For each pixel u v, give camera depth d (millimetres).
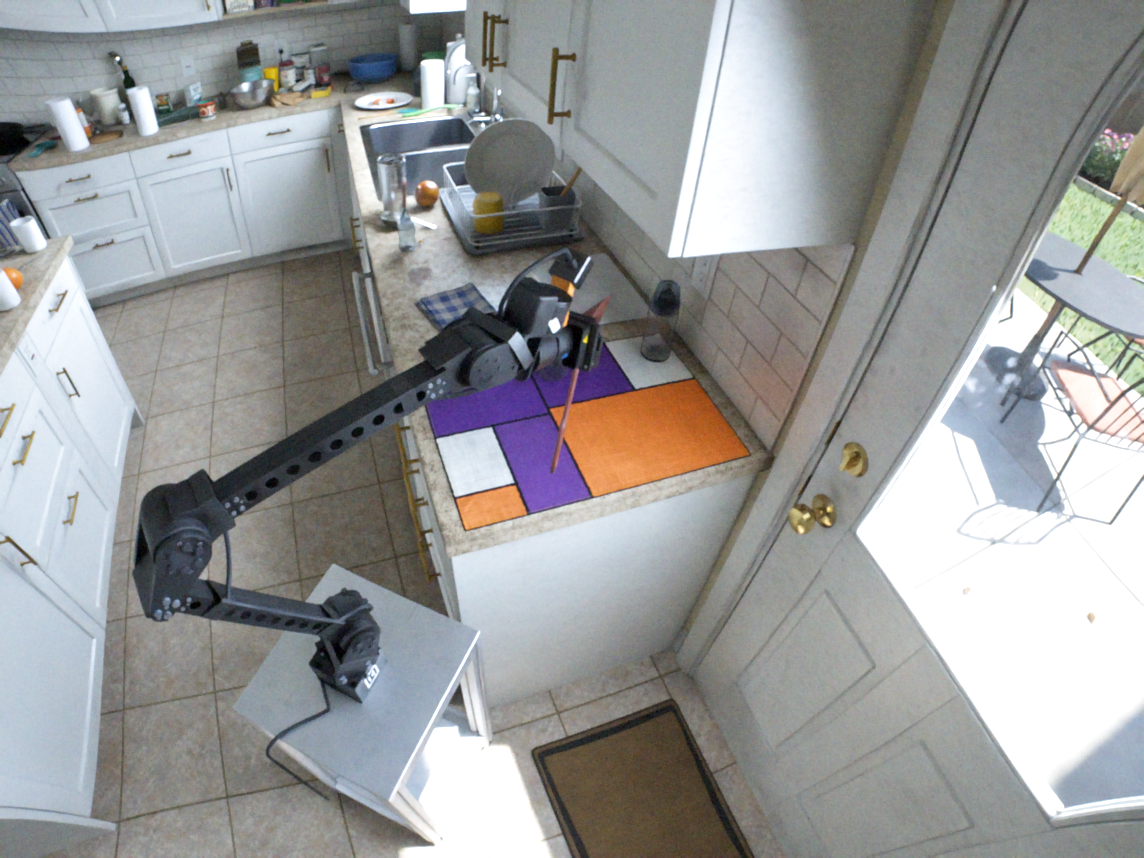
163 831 1242
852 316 859
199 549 539
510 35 1076
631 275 1546
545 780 1499
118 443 1937
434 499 1013
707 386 1275
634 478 1081
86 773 1185
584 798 1472
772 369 1090
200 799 1320
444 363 669
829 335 937
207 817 1291
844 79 619
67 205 2287
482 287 1463
